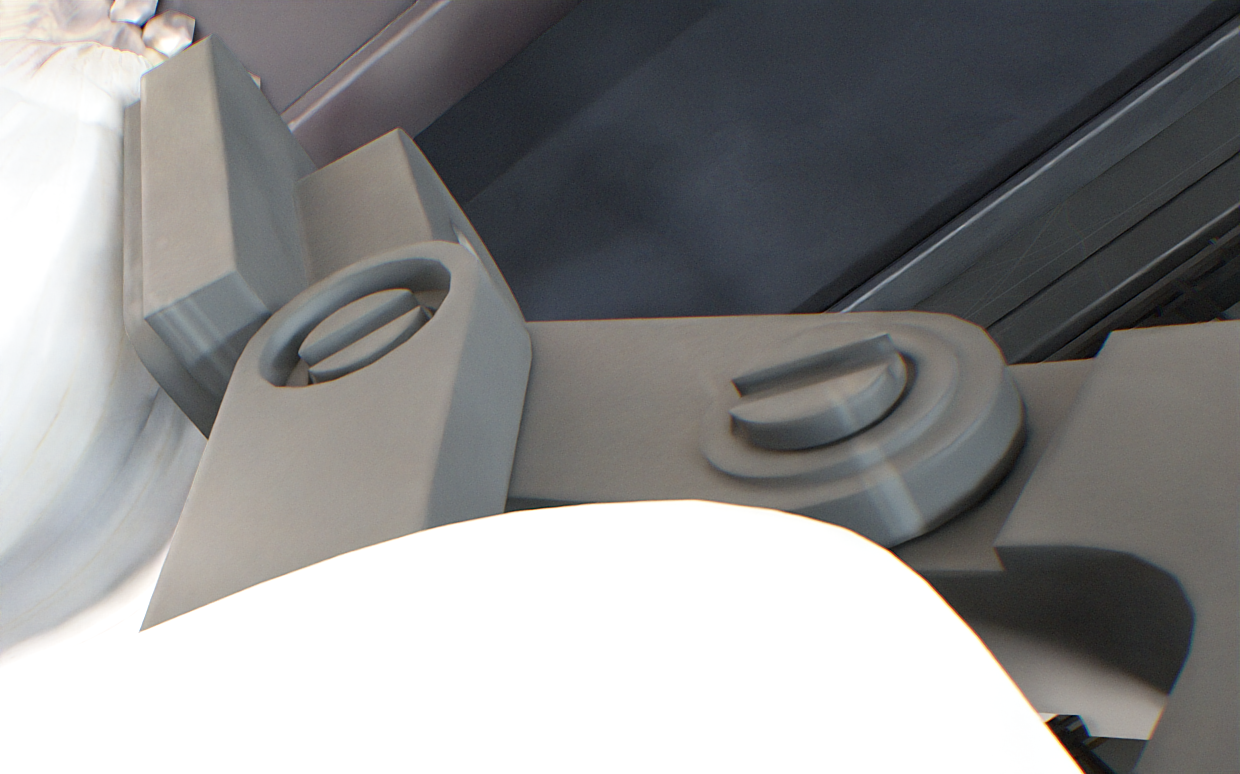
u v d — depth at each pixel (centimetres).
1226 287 50.1
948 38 48.6
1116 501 6.0
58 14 34.0
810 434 6.6
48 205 10.5
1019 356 47.6
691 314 50.4
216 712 5.2
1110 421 6.3
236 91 11.0
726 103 51.1
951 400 6.5
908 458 6.4
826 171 49.4
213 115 10.2
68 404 10.3
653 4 52.7
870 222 48.6
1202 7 45.9
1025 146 47.2
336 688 5.0
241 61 32.3
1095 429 6.3
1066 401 6.7
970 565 6.4
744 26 51.3
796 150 49.9
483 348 7.6
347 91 31.3
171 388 9.1
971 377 6.5
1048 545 6.0
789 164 49.9
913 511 6.5
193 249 9.0
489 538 5.3
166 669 5.6
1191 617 5.8
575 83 53.3
